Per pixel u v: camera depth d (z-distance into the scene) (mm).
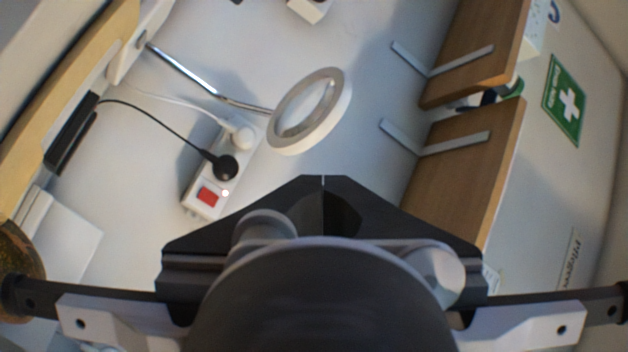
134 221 691
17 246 311
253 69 813
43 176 553
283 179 815
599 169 1309
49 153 450
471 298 112
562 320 105
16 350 573
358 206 159
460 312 110
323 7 843
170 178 726
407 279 87
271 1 844
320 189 177
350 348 59
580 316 104
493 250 1032
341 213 170
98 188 670
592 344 1116
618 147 1395
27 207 490
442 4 1053
